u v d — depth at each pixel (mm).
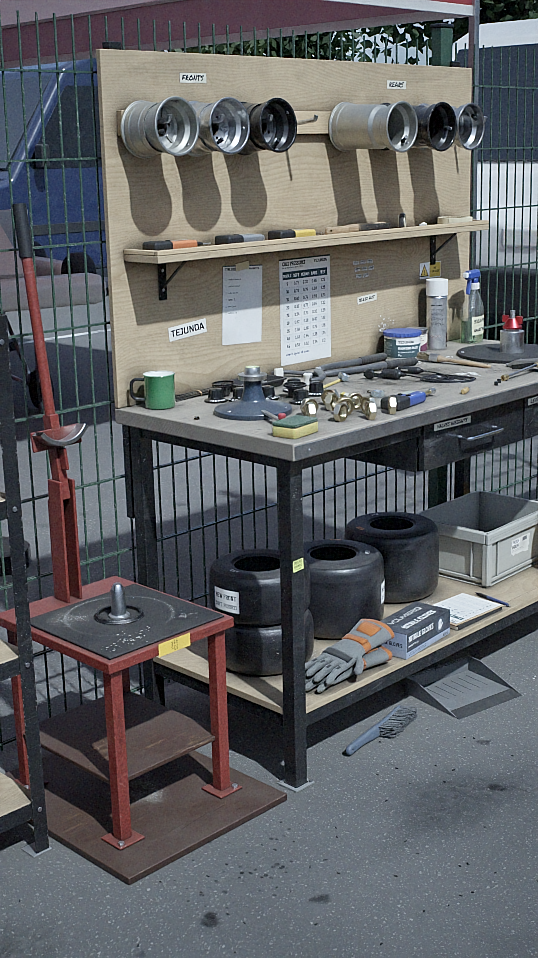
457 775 2975
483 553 3633
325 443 2733
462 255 3987
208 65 3092
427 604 3348
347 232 3466
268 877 2573
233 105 3003
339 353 3633
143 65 2947
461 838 2701
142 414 3008
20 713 2874
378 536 3507
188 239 3142
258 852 2667
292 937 2372
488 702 3354
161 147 2853
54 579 2917
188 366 3214
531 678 3507
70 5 8098
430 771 2998
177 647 2678
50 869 2618
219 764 2866
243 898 2502
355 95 3499
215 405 3083
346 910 2454
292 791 2921
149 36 7786
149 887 2547
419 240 3815
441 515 3916
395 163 3673
